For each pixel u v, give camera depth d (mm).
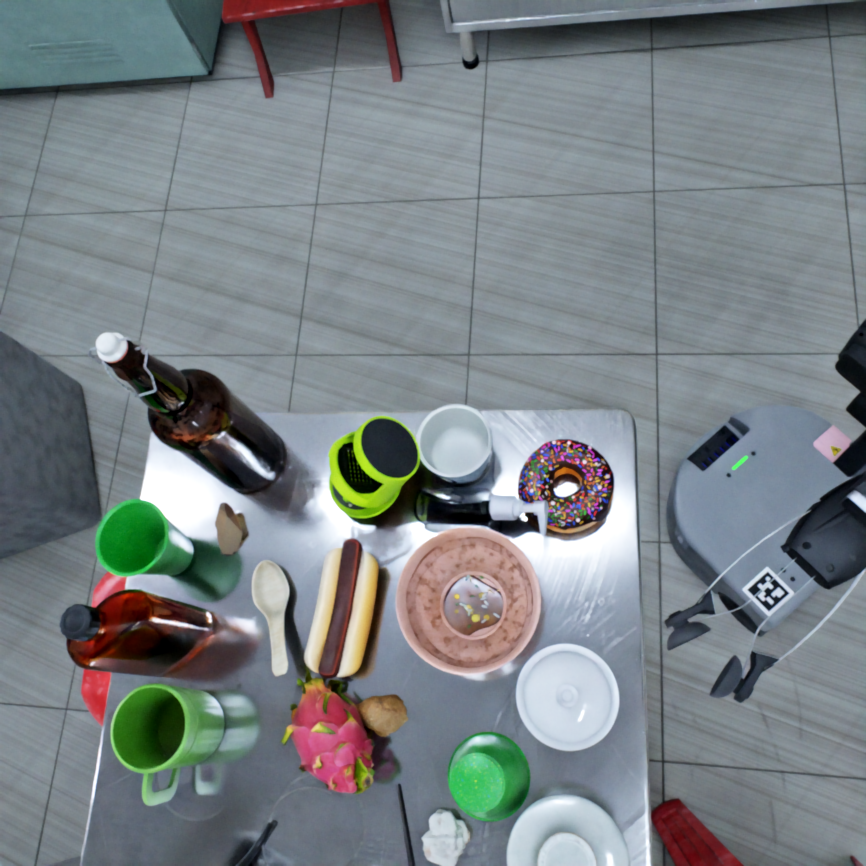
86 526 1825
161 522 958
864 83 1874
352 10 2218
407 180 2009
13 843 1661
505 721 864
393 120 2075
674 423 1699
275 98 2166
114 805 907
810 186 1816
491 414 977
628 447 935
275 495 993
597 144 1947
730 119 1905
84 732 1708
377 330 1891
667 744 1509
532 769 845
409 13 2179
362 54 2163
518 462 952
